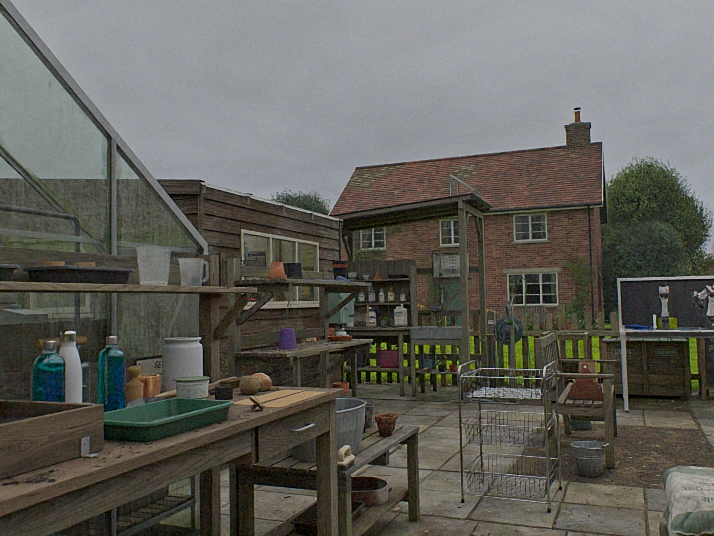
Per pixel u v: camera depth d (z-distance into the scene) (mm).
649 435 5671
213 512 2664
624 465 4681
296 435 2230
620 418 6477
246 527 2868
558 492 4054
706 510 2472
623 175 33092
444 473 4546
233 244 5219
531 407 7224
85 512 1377
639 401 7514
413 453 3581
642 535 3295
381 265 9005
